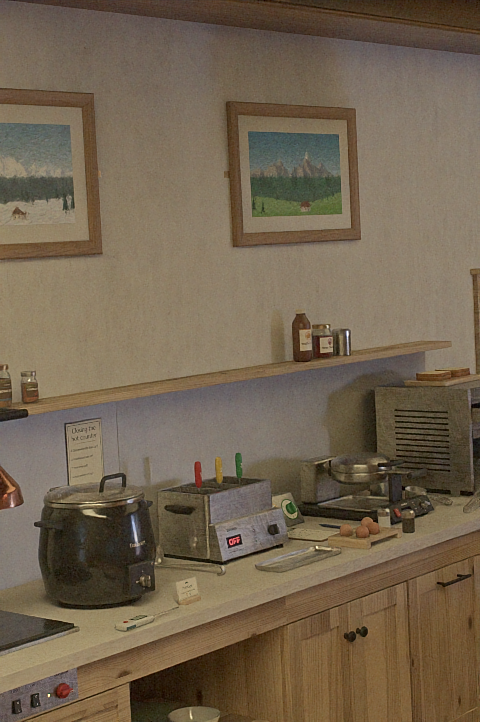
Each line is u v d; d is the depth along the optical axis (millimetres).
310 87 5596
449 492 5698
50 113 4589
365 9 5357
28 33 4530
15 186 4486
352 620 4711
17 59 4498
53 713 3744
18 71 4502
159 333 4991
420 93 6160
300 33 5521
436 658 5101
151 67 4941
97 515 4122
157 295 4980
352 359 5584
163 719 4518
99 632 3926
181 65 5052
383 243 5975
